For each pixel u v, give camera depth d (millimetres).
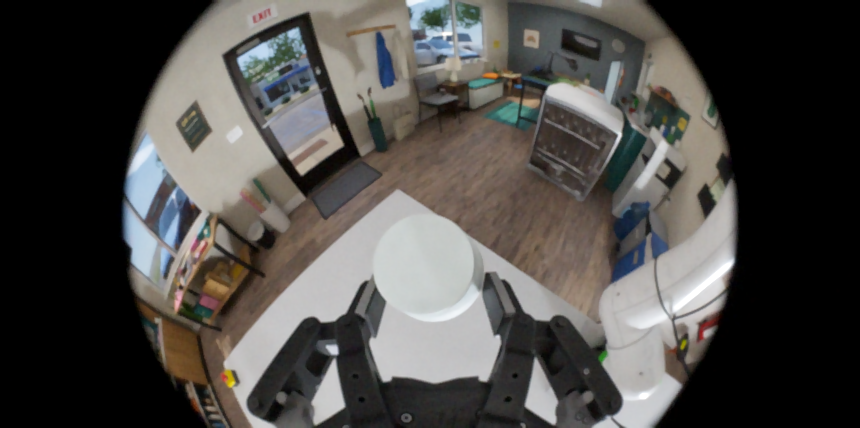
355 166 2223
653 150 771
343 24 1046
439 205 1675
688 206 359
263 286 1321
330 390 315
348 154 2249
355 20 1088
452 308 106
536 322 69
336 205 1838
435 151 2196
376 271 95
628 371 106
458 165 1985
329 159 2068
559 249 1265
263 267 1458
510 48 3098
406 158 2176
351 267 554
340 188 1999
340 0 780
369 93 1802
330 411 268
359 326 67
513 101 3179
